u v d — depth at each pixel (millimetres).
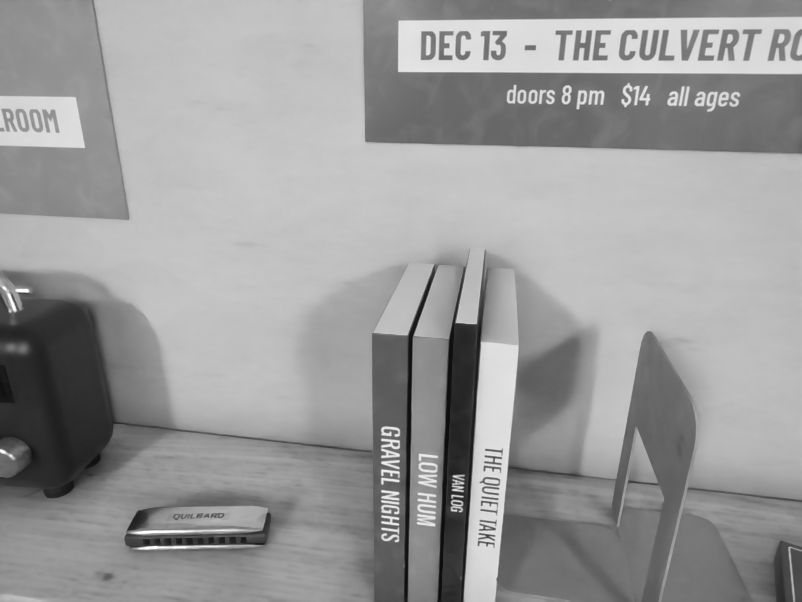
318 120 431
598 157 406
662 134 392
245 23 415
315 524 441
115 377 553
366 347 493
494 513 329
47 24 439
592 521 446
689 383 454
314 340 499
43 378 420
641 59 378
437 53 398
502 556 411
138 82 444
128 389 555
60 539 425
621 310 442
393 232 452
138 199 480
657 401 360
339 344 497
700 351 443
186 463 510
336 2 399
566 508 460
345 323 488
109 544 420
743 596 380
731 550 420
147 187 475
